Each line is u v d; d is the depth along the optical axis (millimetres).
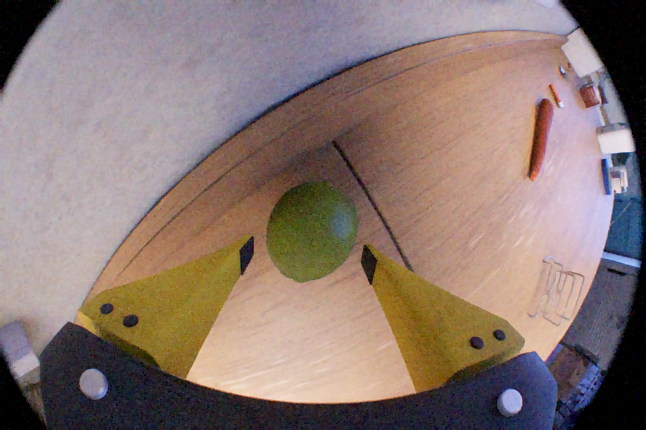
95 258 103
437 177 165
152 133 65
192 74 53
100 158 51
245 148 105
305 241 118
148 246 118
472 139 159
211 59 52
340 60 92
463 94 156
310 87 107
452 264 169
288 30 57
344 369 183
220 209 159
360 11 57
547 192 151
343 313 179
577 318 288
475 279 168
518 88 144
